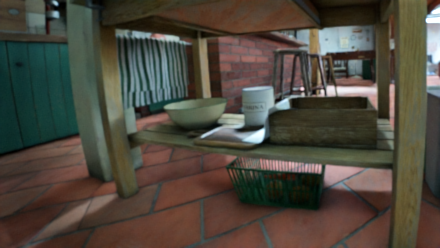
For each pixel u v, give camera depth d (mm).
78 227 481
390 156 514
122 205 615
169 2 510
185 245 481
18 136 955
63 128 1223
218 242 500
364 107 785
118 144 648
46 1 1237
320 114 581
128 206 614
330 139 584
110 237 468
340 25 897
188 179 819
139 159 902
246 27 852
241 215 612
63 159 911
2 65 894
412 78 384
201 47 1083
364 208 634
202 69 1091
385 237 510
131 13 553
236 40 1519
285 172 607
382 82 867
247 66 1674
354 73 7411
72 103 1297
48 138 1119
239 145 586
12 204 530
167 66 970
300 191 624
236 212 626
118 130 652
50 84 1149
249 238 519
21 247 392
